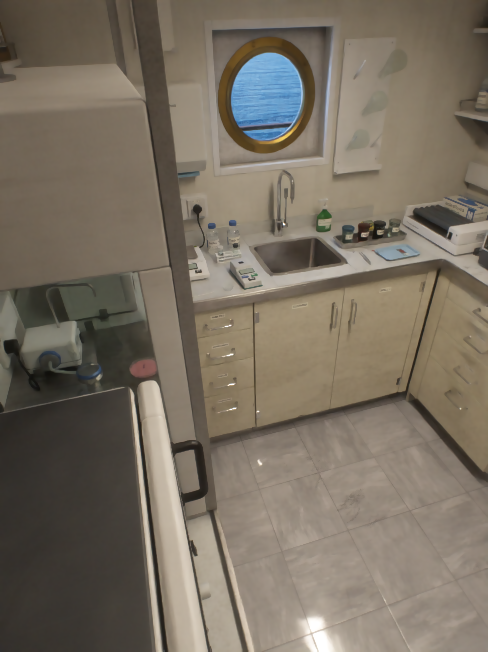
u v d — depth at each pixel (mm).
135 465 471
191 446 633
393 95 2011
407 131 2133
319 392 2136
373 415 2327
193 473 822
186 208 1973
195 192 1998
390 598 1580
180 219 533
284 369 1973
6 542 403
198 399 716
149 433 512
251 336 1805
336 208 2262
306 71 1916
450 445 2146
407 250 1957
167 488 449
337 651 1450
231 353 1826
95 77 717
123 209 506
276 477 2021
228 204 2078
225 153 2021
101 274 544
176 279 578
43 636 338
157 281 572
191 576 380
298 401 2128
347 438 2202
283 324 1819
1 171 448
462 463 2056
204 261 1808
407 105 2058
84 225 504
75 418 531
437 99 2085
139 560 385
